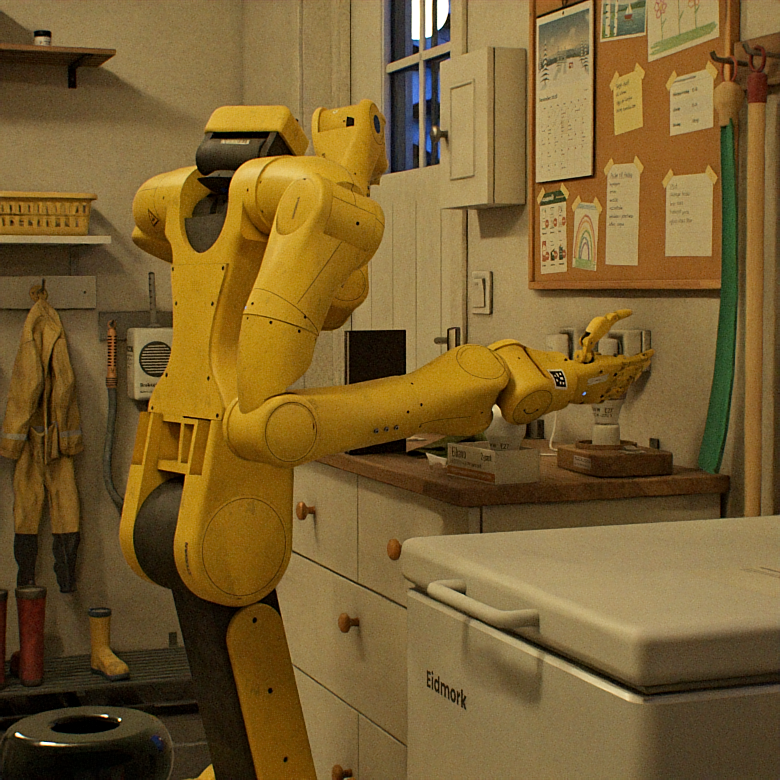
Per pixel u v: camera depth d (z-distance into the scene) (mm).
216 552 2045
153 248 2345
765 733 1389
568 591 1513
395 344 2646
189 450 2124
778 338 2208
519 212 2963
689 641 1358
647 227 2508
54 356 4376
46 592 4218
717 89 2218
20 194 4254
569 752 1467
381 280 3962
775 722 1392
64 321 4525
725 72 2283
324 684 2798
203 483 2033
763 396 2245
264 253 2089
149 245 2336
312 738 2869
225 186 2117
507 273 3018
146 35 4563
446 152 3077
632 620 1380
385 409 1981
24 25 4442
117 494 4550
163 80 4587
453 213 3217
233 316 2094
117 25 4532
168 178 2221
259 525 2083
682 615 1401
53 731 347
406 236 3799
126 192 4567
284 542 2107
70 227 4335
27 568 4409
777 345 2211
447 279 3574
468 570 1668
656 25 2467
